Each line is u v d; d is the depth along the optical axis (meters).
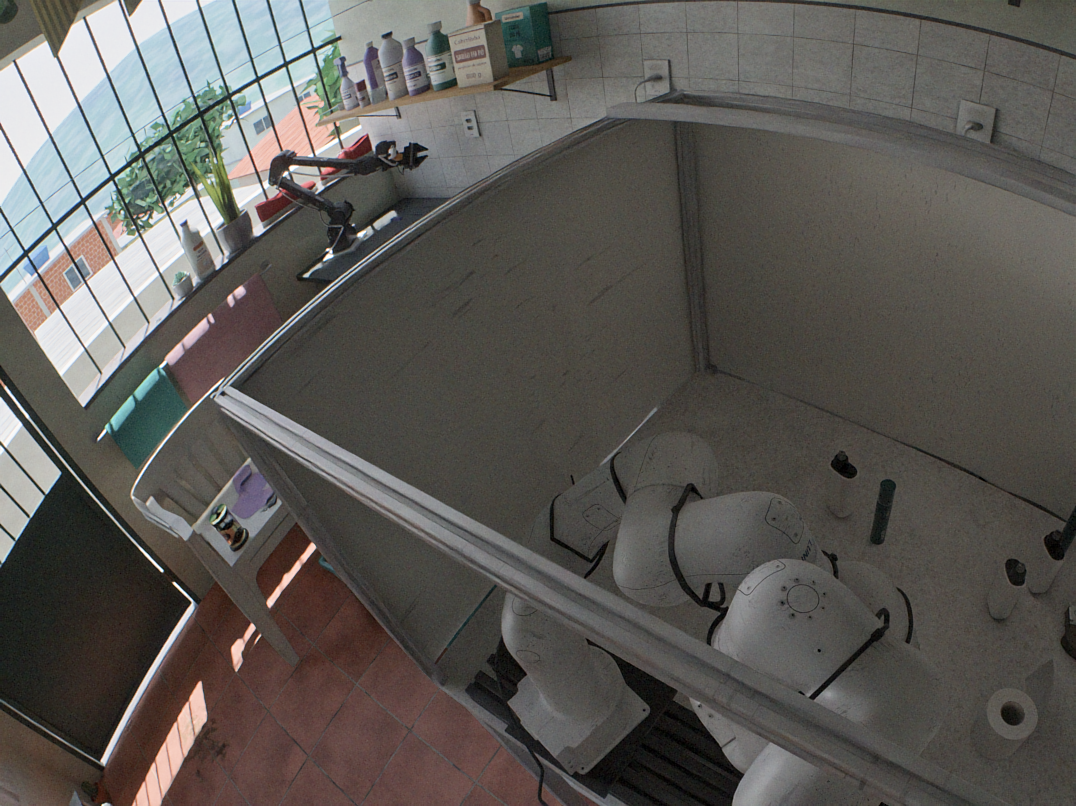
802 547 0.541
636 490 0.577
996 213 0.726
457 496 0.878
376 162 1.495
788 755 0.418
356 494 0.374
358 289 0.536
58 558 1.280
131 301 1.811
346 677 1.954
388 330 0.610
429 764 1.836
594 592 0.324
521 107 1.441
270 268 1.651
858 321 1.017
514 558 0.337
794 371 1.194
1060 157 1.023
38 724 1.338
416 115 1.552
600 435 1.130
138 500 1.426
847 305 1.000
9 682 1.152
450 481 0.849
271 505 1.672
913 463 1.181
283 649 1.894
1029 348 0.890
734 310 1.131
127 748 1.790
